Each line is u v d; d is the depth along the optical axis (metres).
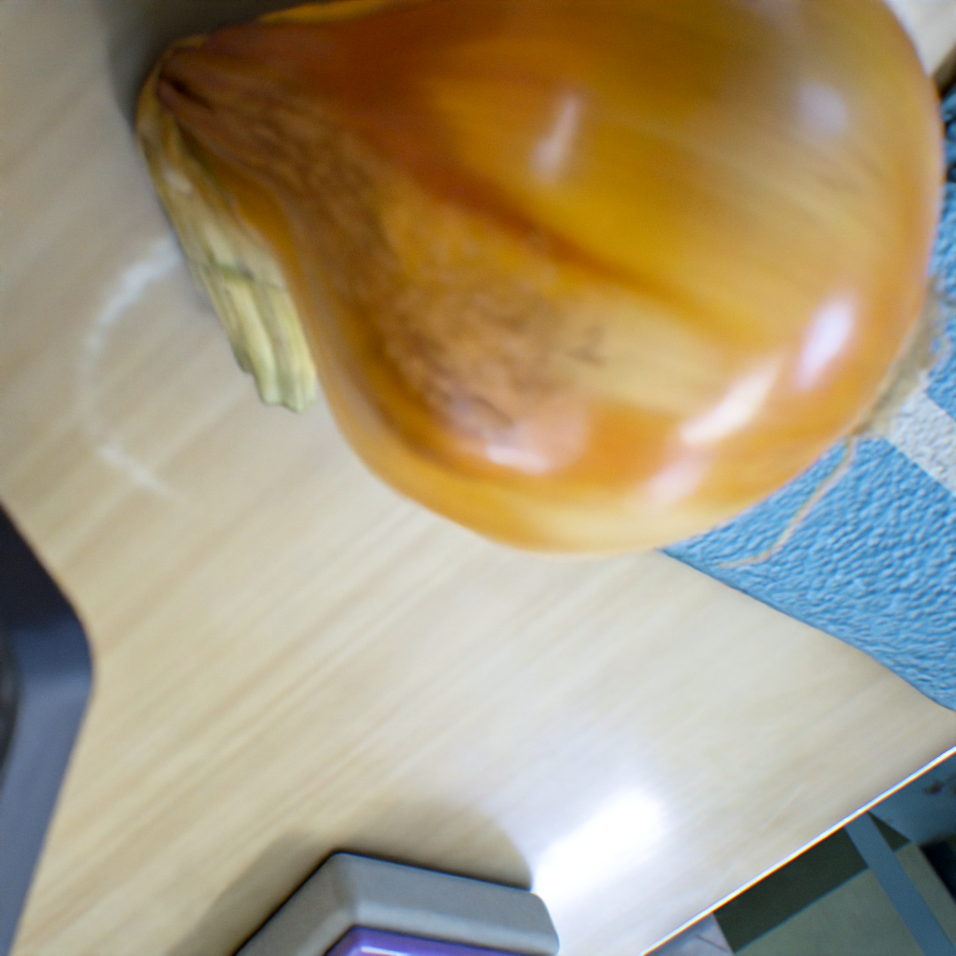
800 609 0.248
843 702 0.281
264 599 0.221
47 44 0.155
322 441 0.202
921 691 0.267
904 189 0.115
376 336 0.124
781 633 0.260
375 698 0.244
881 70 0.115
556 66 0.112
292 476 0.205
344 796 0.261
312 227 0.133
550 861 0.294
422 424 0.123
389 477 0.137
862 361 0.119
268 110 0.137
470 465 0.123
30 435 0.189
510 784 0.272
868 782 0.304
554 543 0.131
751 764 0.288
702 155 0.109
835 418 0.122
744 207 0.109
